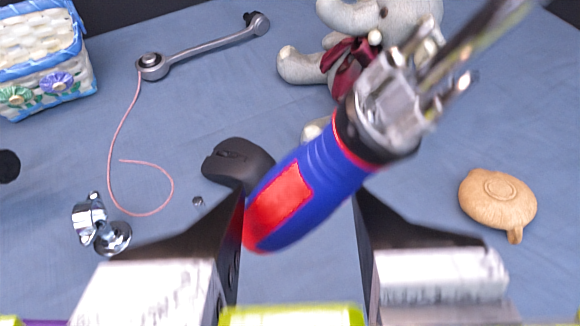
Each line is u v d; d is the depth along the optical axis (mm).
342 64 508
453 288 111
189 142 560
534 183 482
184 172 528
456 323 109
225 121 580
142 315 105
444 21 691
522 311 394
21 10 593
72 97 606
